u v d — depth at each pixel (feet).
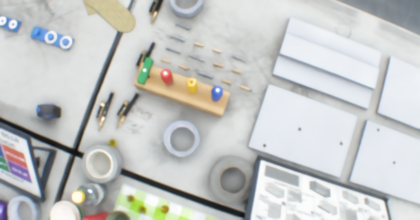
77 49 4.266
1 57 4.254
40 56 4.255
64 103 4.178
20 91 4.196
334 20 4.329
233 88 4.209
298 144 4.075
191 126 3.991
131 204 4.025
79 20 4.316
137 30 4.298
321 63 4.147
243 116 4.167
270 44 4.281
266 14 4.332
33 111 4.164
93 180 3.897
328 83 4.169
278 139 4.082
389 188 4.008
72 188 4.047
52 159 4.073
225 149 4.117
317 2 4.359
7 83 4.209
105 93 4.196
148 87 3.973
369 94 4.155
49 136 4.125
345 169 4.090
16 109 4.166
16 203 3.929
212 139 4.132
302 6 4.350
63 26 4.306
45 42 4.279
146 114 4.165
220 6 4.342
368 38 4.303
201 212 4.018
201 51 4.266
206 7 4.339
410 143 4.079
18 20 4.320
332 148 4.070
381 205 3.903
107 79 4.218
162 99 4.189
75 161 4.089
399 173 4.031
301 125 4.103
